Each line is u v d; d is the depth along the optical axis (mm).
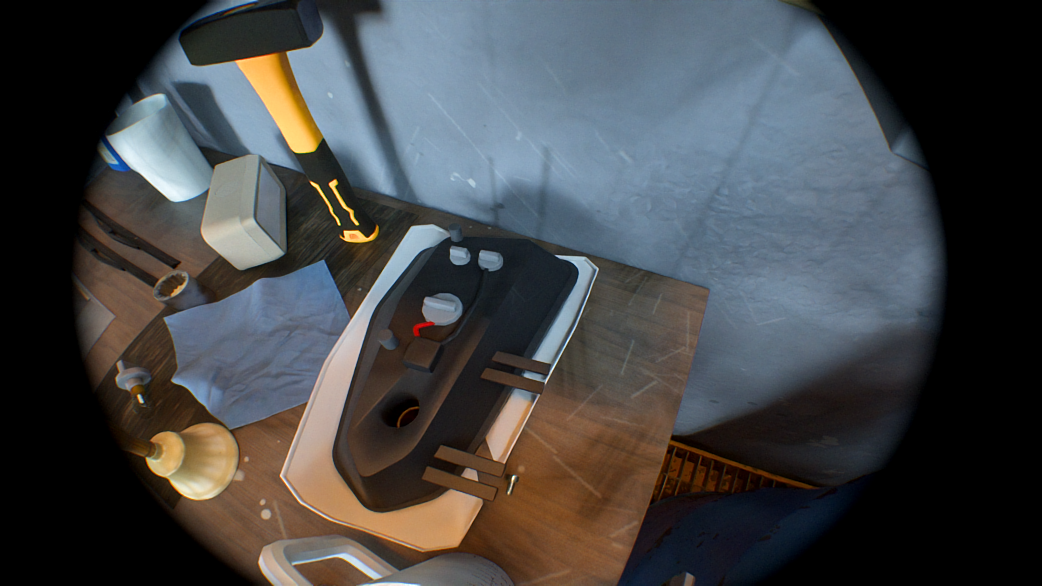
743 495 587
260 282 416
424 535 241
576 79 275
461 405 268
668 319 386
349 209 411
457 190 454
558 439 318
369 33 308
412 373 267
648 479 294
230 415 324
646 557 549
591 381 349
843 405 498
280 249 434
